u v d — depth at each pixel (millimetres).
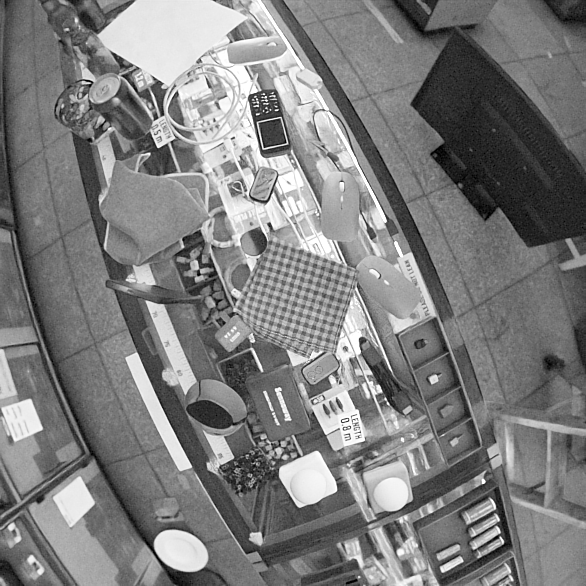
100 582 886
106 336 1423
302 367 468
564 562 1324
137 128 464
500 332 1423
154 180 467
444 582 435
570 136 1489
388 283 462
